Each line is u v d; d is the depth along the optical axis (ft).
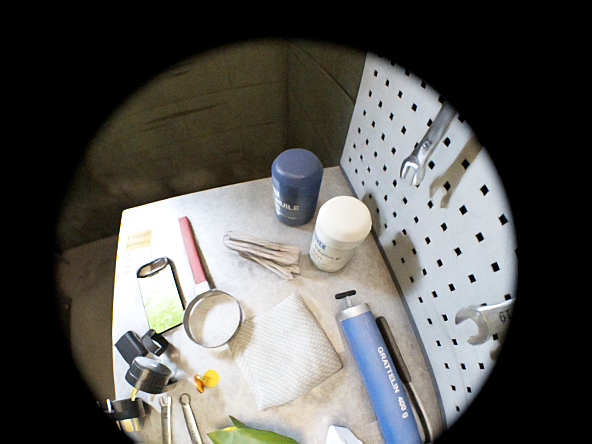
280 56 2.320
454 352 0.871
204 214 1.548
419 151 0.685
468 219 0.689
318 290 1.305
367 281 1.324
